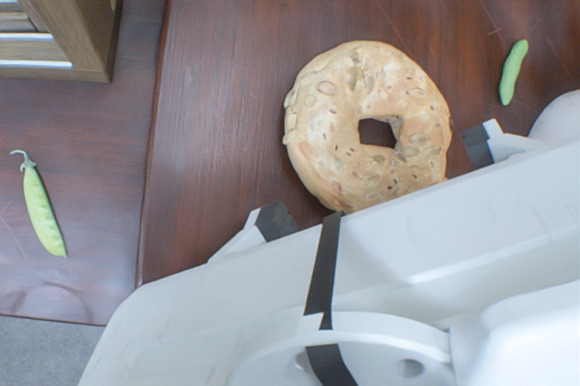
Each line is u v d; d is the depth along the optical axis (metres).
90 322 0.369
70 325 1.290
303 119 0.201
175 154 0.223
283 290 0.126
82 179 0.356
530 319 0.060
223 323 0.130
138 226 0.364
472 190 0.108
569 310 0.056
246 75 0.222
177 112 0.221
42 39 0.298
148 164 0.223
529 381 0.063
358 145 0.208
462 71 0.232
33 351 1.288
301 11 0.220
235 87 0.222
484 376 0.066
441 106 0.208
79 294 0.366
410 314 0.094
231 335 0.128
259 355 0.091
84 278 0.365
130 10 0.343
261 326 0.123
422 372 0.080
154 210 0.225
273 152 0.228
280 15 0.219
